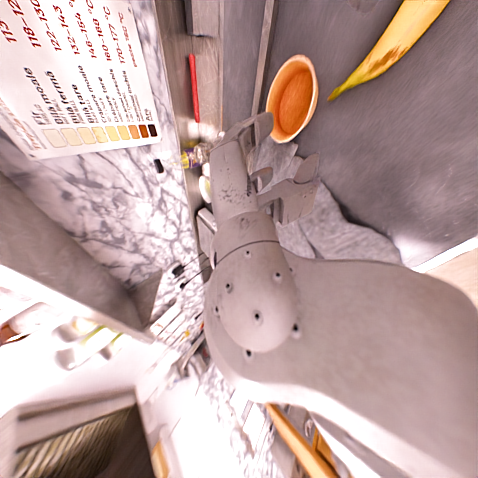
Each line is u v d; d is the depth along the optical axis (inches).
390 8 4.72
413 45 4.67
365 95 5.86
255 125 5.57
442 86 4.59
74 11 8.64
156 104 14.27
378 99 5.65
